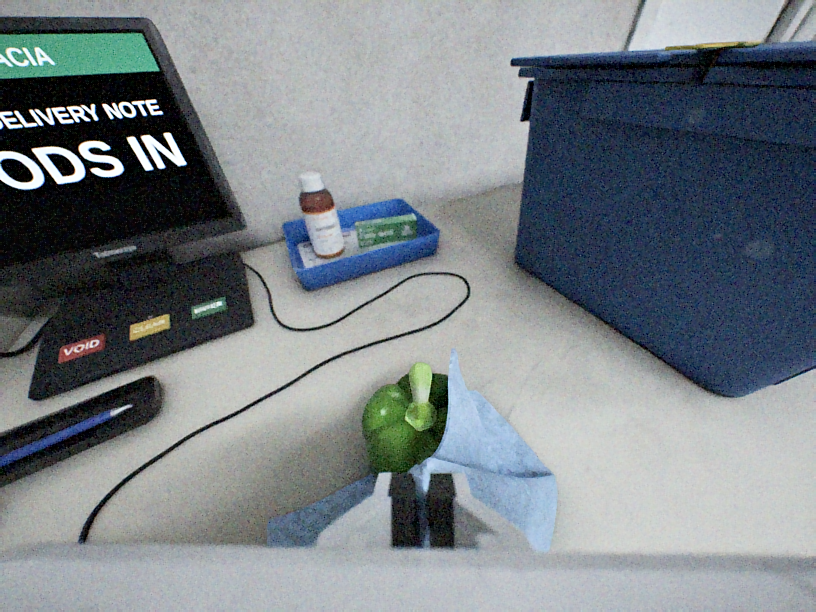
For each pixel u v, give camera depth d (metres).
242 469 0.232
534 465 0.215
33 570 0.053
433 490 0.092
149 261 0.363
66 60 0.253
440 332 0.338
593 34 0.582
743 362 0.233
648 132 0.225
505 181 0.714
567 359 0.302
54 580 0.051
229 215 0.361
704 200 0.212
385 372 0.298
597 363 0.296
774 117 0.156
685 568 0.052
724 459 0.223
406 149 0.546
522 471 0.216
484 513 0.079
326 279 0.403
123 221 0.315
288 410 0.270
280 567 0.053
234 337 0.346
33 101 0.253
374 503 0.085
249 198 0.472
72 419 0.266
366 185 0.552
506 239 0.502
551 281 0.385
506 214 0.581
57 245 0.299
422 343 0.327
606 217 0.283
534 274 0.409
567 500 0.207
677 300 0.257
